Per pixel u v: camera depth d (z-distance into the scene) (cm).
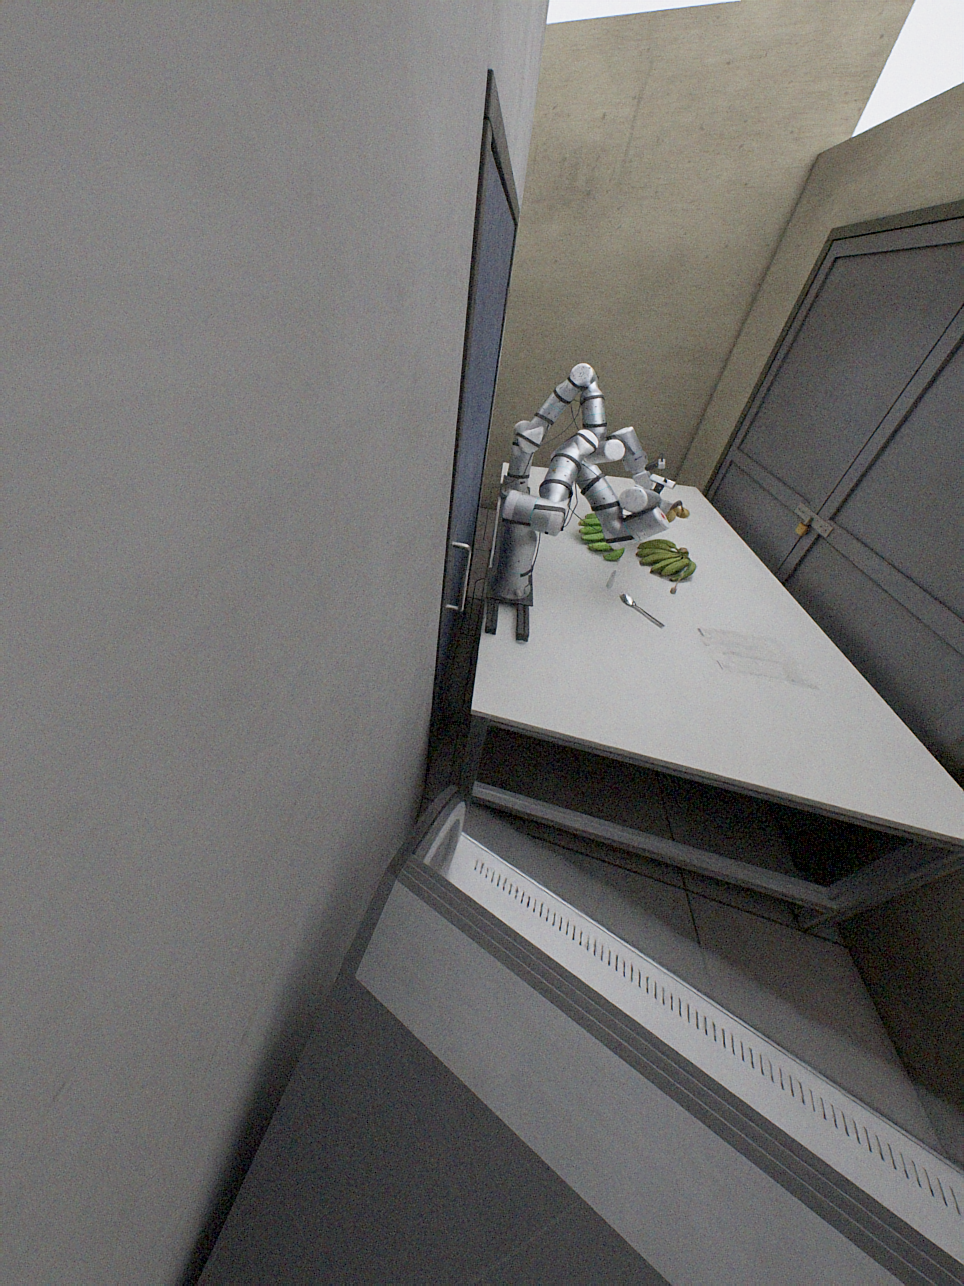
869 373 145.6
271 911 27.0
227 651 17.4
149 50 10.0
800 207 206.4
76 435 9.9
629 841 127.2
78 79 8.7
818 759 100.3
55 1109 12.6
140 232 10.6
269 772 23.3
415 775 112.2
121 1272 17.3
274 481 18.7
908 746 104.0
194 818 17.1
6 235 8.0
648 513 135.0
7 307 8.2
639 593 154.5
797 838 141.1
